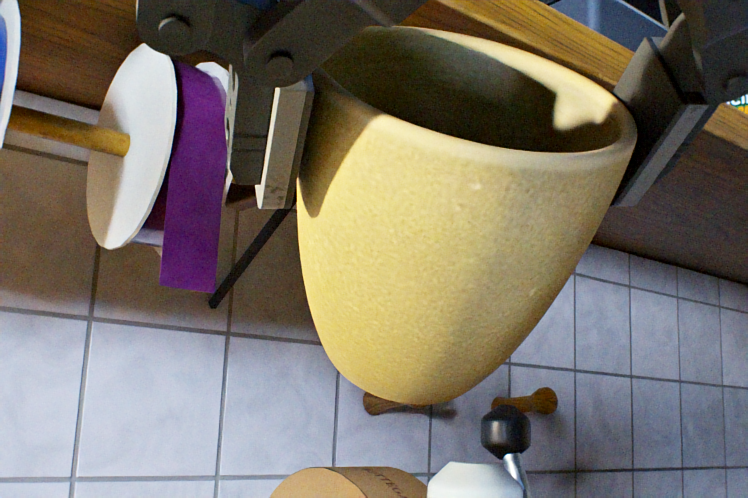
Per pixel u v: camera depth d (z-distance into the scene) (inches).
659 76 7.01
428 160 6.02
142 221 14.48
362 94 8.28
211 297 22.28
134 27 16.48
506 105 8.54
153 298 21.37
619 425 33.69
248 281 23.27
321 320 7.74
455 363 7.35
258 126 6.27
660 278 37.10
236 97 6.01
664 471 35.37
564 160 6.08
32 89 20.02
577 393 32.17
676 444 36.24
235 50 5.63
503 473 14.34
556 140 8.25
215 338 22.37
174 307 21.71
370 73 8.22
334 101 6.37
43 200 19.87
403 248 6.49
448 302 6.74
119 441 20.30
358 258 6.78
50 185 20.02
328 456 24.25
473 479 14.04
